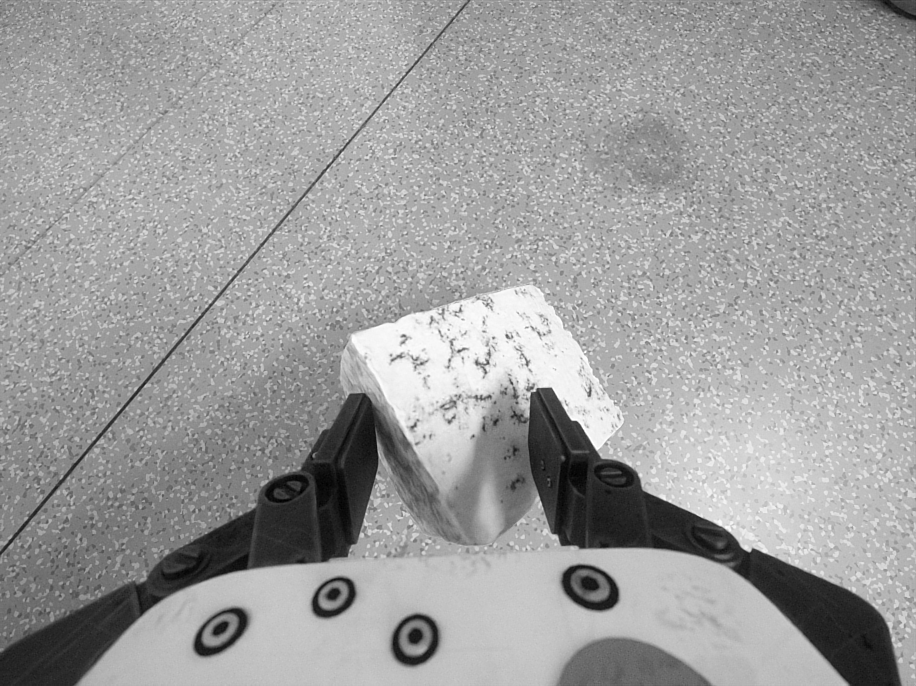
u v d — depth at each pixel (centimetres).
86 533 21.9
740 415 22.9
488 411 13.6
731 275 25.3
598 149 28.1
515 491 12.5
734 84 29.4
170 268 26.2
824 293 24.8
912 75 29.3
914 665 19.5
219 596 5.5
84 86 30.6
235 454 22.9
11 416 23.7
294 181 27.9
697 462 22.3
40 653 6.1
